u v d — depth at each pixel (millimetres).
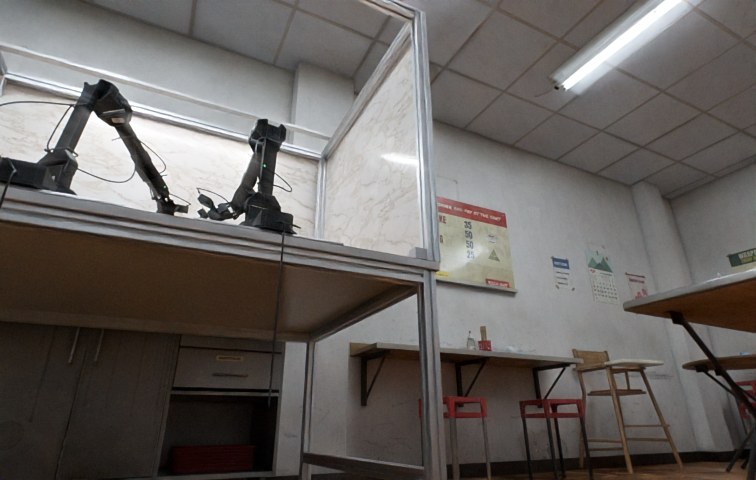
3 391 1634
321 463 1684
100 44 2849
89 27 2856
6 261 1168
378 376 2914
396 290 1392
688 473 3073
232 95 3165
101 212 915
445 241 3572
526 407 3376
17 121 1894
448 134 4071
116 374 1811
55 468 1624
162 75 2971
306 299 1540
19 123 1895
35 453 1614
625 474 3047
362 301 1570
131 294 1464
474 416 2475
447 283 3451
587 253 4380
